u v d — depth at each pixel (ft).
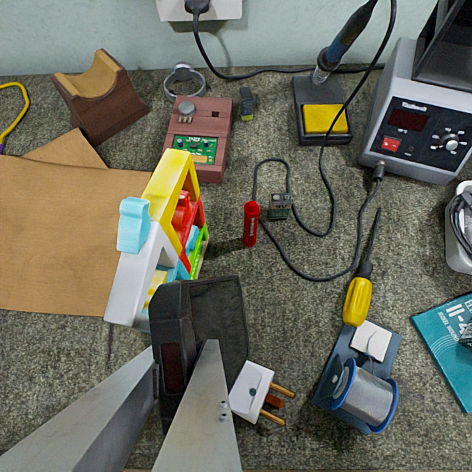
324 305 1.235
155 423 1.097
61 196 1.385
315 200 1.418
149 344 1.202
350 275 1.278
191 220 0.974
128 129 1.621
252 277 1.290
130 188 1.396
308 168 1.486
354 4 1.465
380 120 1.286
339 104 1.513
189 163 0.820
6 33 1.594
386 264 1.290
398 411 1.082
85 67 1.788
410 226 1.352
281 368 1.152
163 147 1.429
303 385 1.127
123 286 0.659
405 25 1.556
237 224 1.386
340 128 1.454
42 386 1.156
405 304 1.224
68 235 1.325
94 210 1.356
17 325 1.248
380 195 1.416
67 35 1.607
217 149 1.412
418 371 1.129
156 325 0.466
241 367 0.802
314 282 1.272
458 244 1.155
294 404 1.104
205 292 0.605
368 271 1.208
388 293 1.243
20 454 0.264
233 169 1.499
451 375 1.099
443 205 1.385
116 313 0.648
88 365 1.180
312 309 1.231
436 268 1.275
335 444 1.052
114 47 1.673
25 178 1.406
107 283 1.233
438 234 1.333
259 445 1.059
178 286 0.479
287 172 1.467
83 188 1.393
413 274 1.269
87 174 1.420
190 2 1.276
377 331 1.152
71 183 1.401
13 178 1.403
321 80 1.618
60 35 1.607
